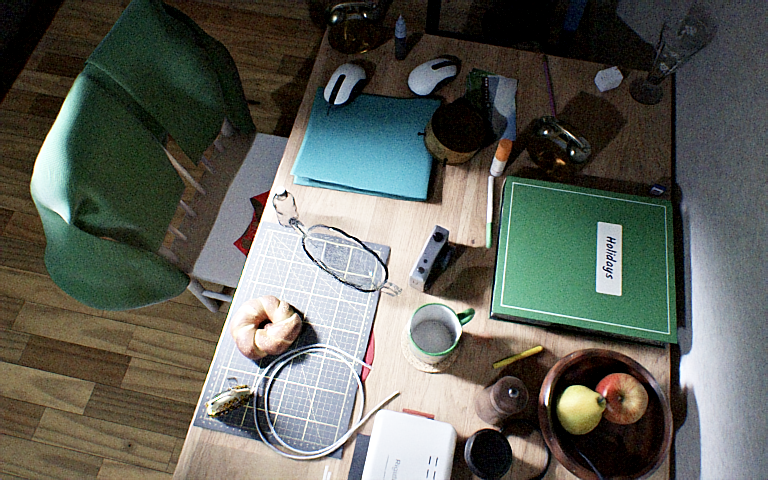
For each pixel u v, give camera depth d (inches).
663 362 35.61
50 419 61.13
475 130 40.31
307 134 42.30
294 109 78.45
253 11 85.93
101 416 61.31
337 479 32.61
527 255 36.66
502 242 37.03
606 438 33.10
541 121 37.62
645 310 35.20
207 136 50.14
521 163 41.60
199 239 50.87
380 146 41.67
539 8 74.49
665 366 35.51
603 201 38.37
